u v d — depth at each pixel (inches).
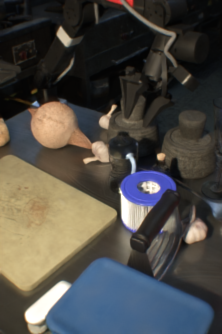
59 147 39.15
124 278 21.81
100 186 34.63
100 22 97.66
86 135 42.11
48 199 32.46
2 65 29.50
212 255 27.52
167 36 30.76
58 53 40.90
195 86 30.12
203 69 155.36
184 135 34.42
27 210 31.36
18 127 44.10
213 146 34.16
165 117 121.07
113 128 37.54
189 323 19.23
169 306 20.14
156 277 26.10
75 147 40.15
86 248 28.52
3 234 29.12
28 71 90.57
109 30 102.51
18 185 34.16
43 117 37.15
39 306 22.36
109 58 107.33
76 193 33.02
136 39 115.29
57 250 27.68
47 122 37.01
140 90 30.28
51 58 42.11
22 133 42.92
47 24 89.89
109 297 20.76
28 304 24.51
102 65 105.76
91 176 35.91
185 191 33.69
